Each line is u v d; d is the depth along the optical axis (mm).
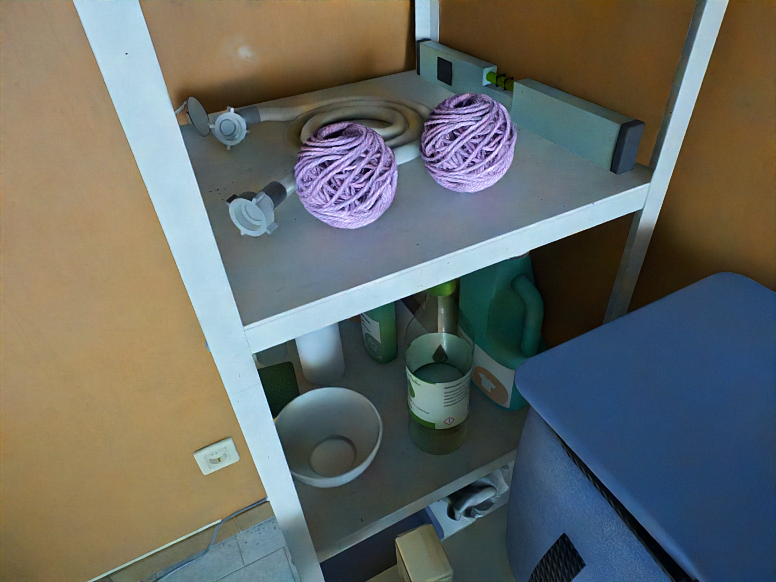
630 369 360
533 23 630
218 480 1189
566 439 325
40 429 897
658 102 514
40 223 714
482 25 717
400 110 632
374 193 416
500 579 520
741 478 293
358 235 444
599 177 499
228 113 581
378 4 757
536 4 616
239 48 705
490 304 638
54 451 936
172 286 860
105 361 881
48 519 1020
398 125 587
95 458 988
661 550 277
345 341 854
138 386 941
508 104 611
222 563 1267
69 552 1098
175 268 844
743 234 480
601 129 499
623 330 390
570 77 606
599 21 545
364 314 770
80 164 695
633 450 311
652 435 318
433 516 870
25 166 668
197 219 300
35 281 754
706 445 311
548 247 747
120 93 247
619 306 588
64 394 880
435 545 446
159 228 794
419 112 630
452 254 417
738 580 253
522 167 525
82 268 775
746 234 478
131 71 244
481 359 707
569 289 735
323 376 767
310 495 645
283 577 1233
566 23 585
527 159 538
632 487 293
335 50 766
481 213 460
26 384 838
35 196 692
